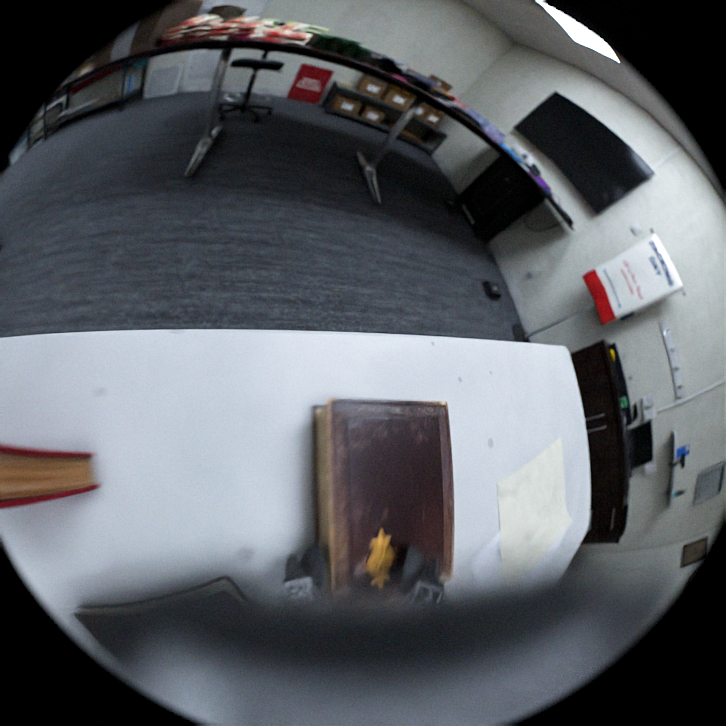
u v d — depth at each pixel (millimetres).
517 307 2068
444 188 2408
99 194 702
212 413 172
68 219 573
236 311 939
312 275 1159
